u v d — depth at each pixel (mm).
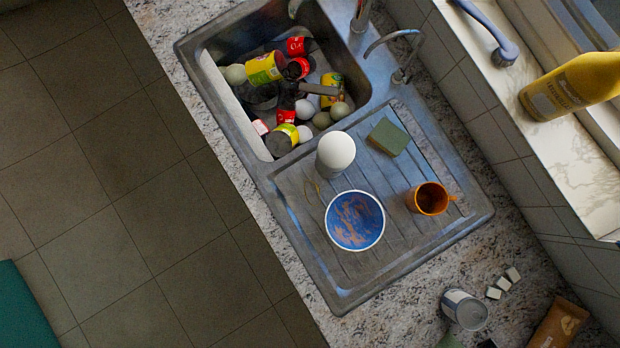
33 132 1815
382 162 907
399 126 915
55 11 1870
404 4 847
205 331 1736
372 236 843
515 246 886
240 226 1780
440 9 735
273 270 1762
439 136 907
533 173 759
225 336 1734
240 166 900
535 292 877
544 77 642
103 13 1871
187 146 1813
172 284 1754
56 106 1827
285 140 918
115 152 1808
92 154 1807
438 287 877
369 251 887
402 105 916
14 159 1803
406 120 912
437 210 827
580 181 706
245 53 1015
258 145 935
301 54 1024
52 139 1812
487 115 795
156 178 1798
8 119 1820
